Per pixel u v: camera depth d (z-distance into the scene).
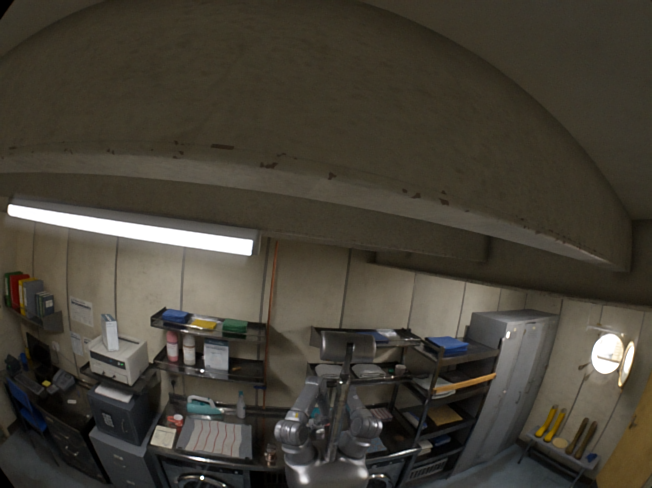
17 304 0.907
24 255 1.110
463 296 2.240
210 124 0.102
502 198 0.148
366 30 0.123
